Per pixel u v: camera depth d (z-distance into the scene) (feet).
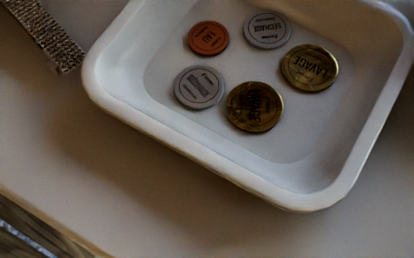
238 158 0.689
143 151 0.724
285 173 0.686
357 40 0.785
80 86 0.775
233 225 0.672
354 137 0.671
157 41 0.793
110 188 0.698
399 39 0.740
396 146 0.723
